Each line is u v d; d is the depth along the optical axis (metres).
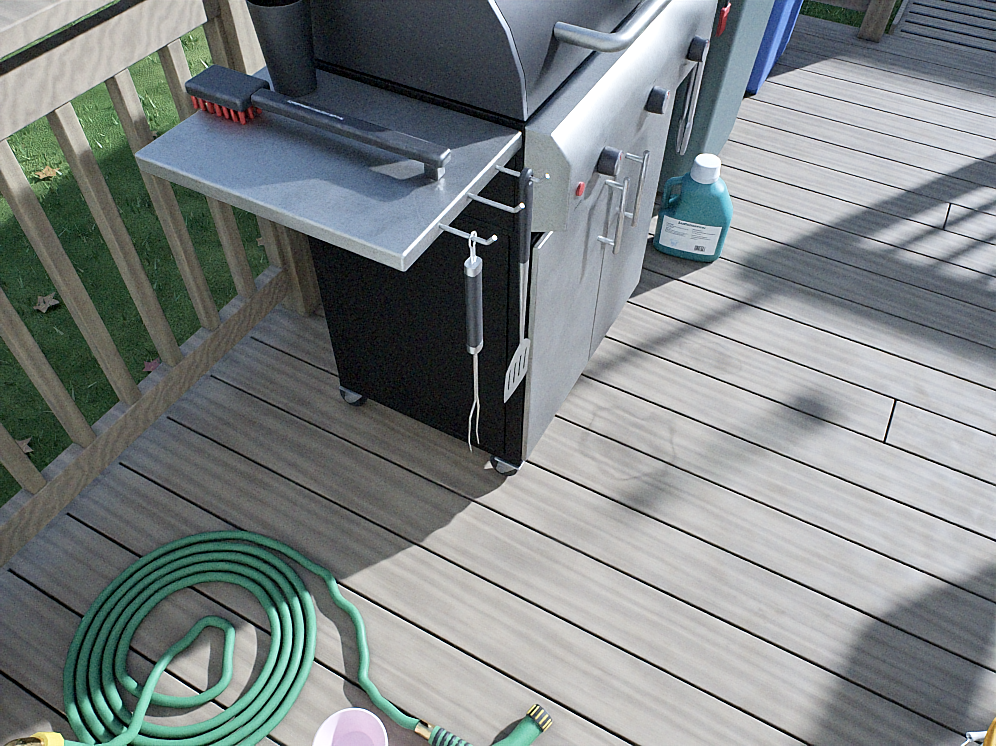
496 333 1.394
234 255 1.770
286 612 1.526
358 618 1.519
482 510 1.701
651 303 2.129
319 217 0.936
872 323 2.086
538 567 1.615
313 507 1.701
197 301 1.732
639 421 1.864
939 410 1.896
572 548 1.652
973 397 1.923
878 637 1.524
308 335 2.037
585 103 1.111
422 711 1.425
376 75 1.126
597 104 1.128
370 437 1.826
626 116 1.208
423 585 1.585
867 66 2.994
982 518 1.701
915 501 1.727
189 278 1.678
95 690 1.425
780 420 1.871
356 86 1.134
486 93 1.054
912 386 1.945
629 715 1.424
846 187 2.482
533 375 1.445
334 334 1.666
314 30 1.125
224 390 1.914
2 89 1.166
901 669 1.484
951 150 2.624
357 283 1.498
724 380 1.952
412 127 1.065
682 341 2.037
